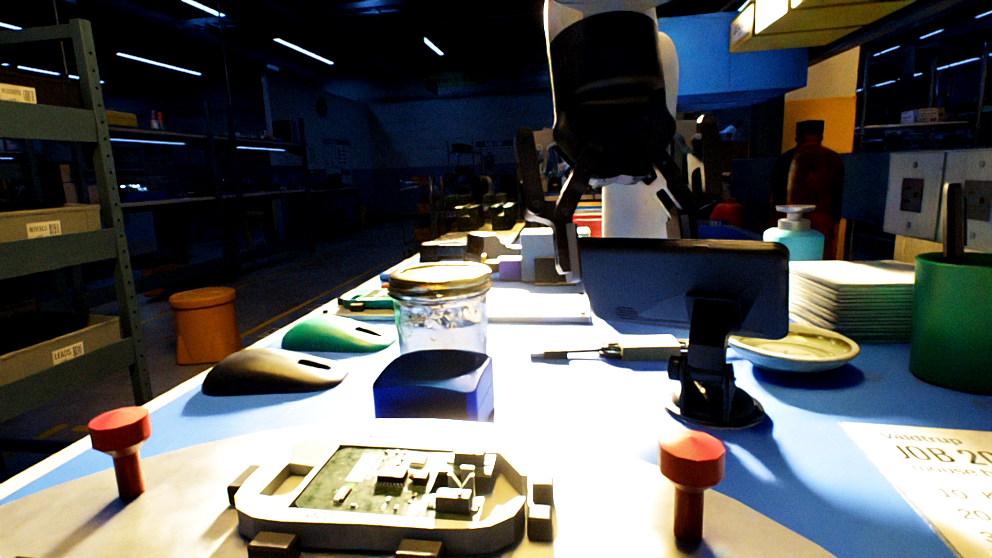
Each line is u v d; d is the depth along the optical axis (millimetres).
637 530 197
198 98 13065
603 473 234
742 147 3010
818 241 614
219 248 8551
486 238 858
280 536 188
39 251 1453
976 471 275
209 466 254
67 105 1539
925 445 302
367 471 222
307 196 7062
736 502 210
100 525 213
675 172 344
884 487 268
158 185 4861
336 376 434
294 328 526
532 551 188
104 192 1670
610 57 332
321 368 468
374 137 12496
